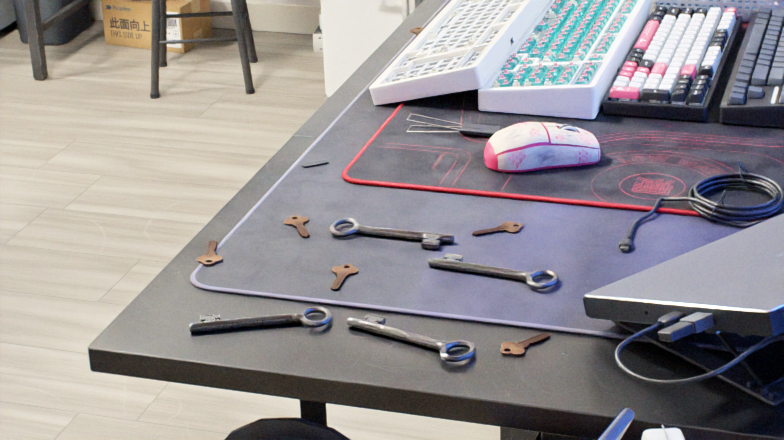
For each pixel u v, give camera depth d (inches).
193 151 153.50
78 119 162.04
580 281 62.36
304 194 70.60
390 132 76.26
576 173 71.22
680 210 67.38
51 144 156.33
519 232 66.44
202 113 162.34
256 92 167.17
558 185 70.13
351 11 157.27
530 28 85.75
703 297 54.73
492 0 90.37
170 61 176.72
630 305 56.64
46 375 116.68
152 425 110.13
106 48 181.39
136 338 59.78
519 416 54.92
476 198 69.60
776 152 72.53
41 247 135.81
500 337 58.90
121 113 163.12
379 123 77.77
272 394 57.62
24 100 167.43
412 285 62.55
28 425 110.68
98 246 135.60
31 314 125.15
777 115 74.77
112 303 126.32
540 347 58.14
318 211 68.97
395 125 77.03
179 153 153.18
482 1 90.51
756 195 68.49
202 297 62.52
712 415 53.69
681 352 56.92
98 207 142.71
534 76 78.25
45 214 141.76
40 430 110.05
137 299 62.56
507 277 62.66
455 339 58.88
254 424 58.14
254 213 69.01
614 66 80.43
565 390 55.44
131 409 112.08
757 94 75.80
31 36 170.59
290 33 183.86
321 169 73.01
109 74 173.65
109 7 180.47
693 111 75.90
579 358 57.34
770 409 53.90
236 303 61.98
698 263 59.39
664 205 67.92
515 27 83.49
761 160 71.79
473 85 77.81
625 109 76.85
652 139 74.39
